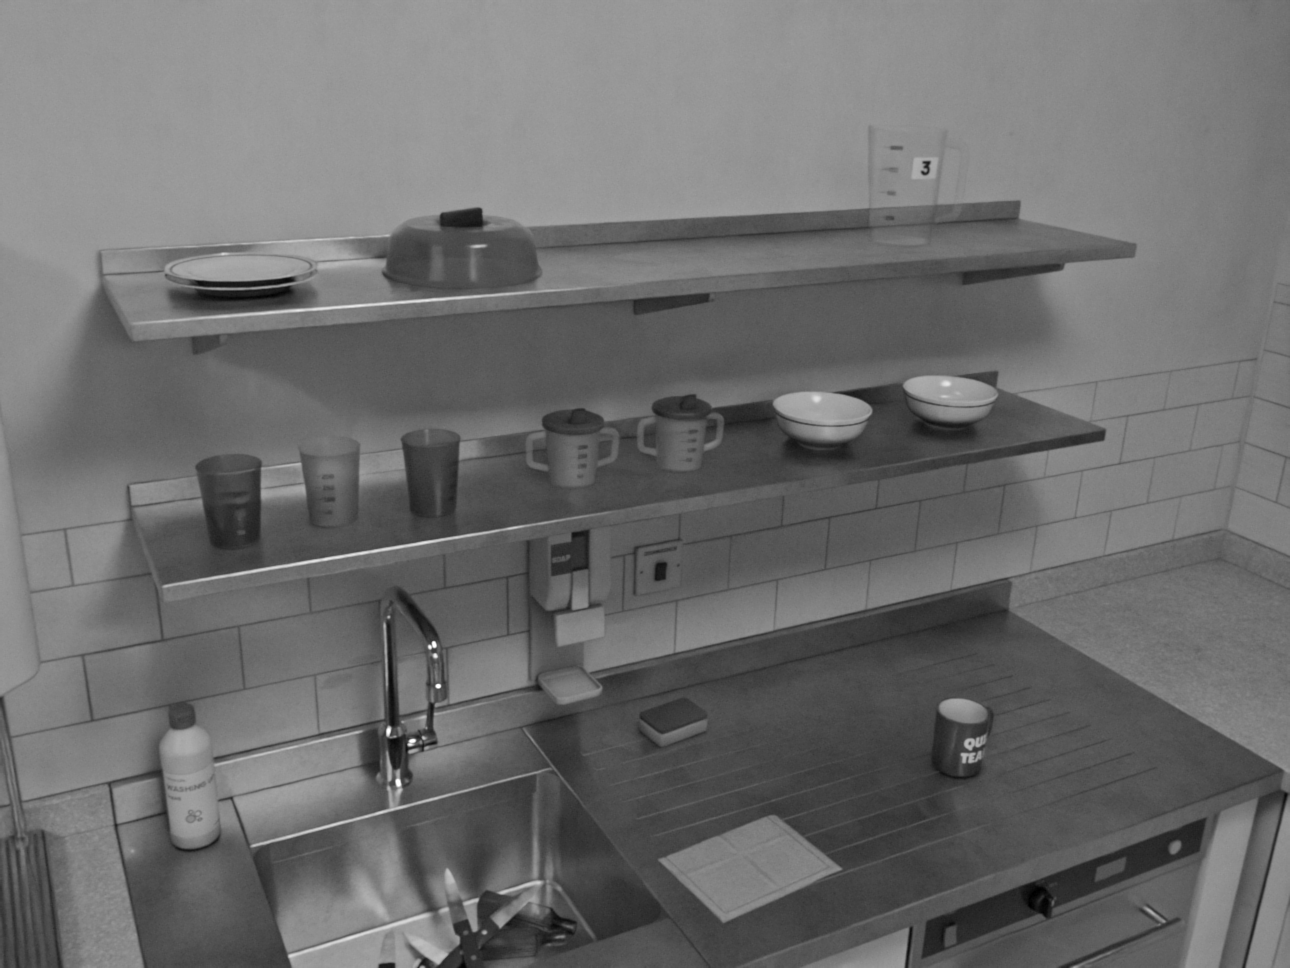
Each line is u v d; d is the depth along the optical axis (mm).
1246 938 2101
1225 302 2489
